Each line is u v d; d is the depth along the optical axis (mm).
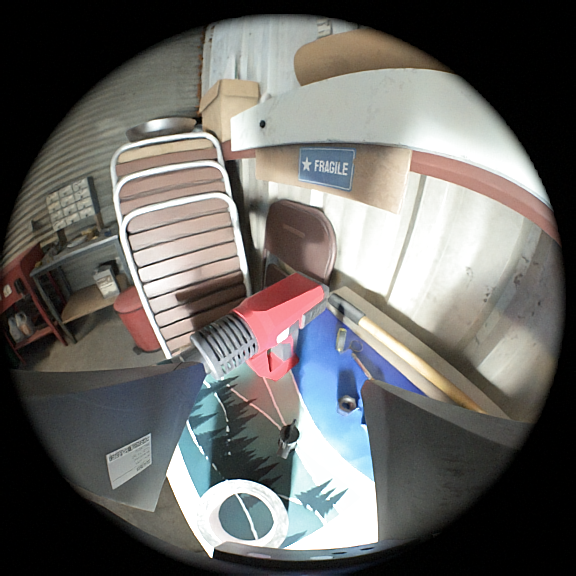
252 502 190
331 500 191
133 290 1129
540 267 175
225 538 128
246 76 641
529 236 193
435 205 340
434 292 409
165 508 529
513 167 50
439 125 79
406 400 54
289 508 184
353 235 573
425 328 455
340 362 385
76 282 1422
